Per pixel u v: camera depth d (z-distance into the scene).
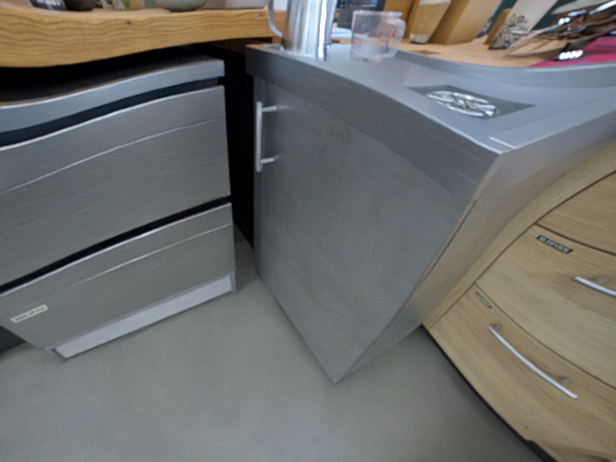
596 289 0.435
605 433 0.549
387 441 0.776
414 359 0.957
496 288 0.618
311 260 0.655
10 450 0.736
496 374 0.686
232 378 0.933
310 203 0.566
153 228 0.714
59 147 0.435
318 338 0.781
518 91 0.390
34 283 0.607
